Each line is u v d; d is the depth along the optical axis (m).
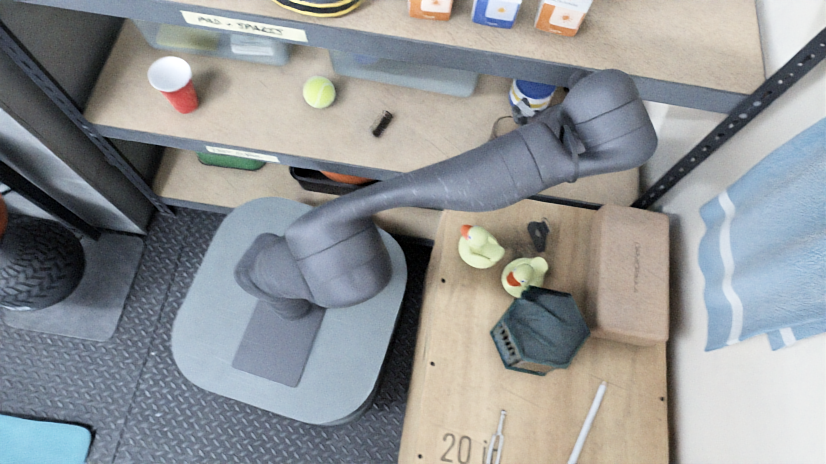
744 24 0.809
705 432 0.866
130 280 1.518
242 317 1.217
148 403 1.411
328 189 1.482
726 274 0.749
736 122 0.836
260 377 1.171
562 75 0.775
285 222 1.308
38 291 1.242
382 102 1.205
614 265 0.910
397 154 1.158
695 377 0.920
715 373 0.865
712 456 0.838
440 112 1.205
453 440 0.860
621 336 0.888
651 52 0.776
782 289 0.640
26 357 1.433
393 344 1.488
